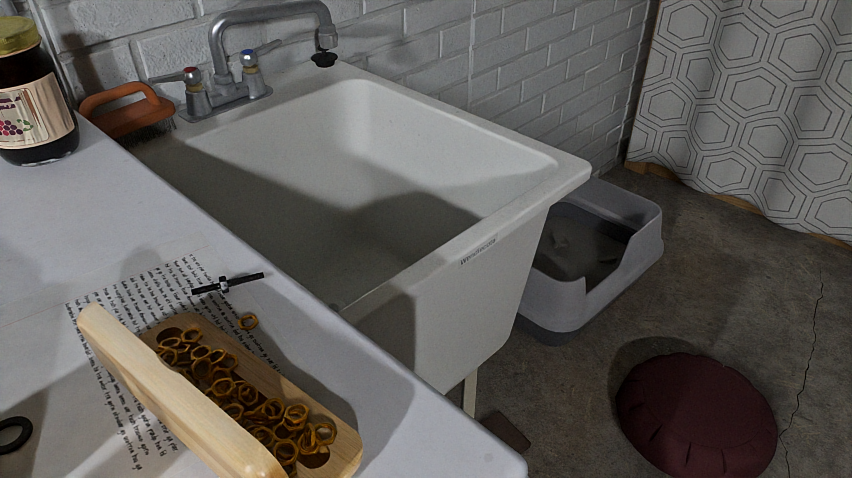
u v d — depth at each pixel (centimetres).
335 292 114.5
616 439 148.7
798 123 189.0
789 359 168.1
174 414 30.1
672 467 136.5
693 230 215.0
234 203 101.4
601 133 226.5
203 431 28.6
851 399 157.3
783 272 196.8
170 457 34.4
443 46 145.1
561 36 180.3
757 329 177.1
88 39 89.9
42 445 35.1
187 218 52.8
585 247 199.2
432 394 37.8
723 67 195.1
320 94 106.0
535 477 141.0
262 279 46.4
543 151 87.9
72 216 53.3
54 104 58.0
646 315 182.1
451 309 80.5
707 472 133.6
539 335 171.1
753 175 209.3
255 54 100.1
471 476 33.4
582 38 188.3
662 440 137.6
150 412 36.9
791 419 152.7
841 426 151.0
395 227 118.6
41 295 45.2
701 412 141.0
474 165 97.8
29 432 35.5
